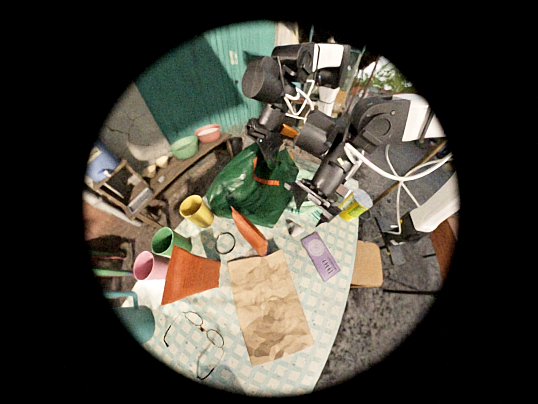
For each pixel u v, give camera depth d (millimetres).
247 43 1002
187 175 1397
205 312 216
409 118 76
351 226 356
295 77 151
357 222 365
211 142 1162
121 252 804
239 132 2040
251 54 1187
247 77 133
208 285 178
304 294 250
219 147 1804
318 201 186
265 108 205
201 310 217
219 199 355
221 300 236
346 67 201
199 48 658
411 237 216
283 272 279
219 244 316
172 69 619
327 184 191
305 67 133
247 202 387
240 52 1035
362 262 541
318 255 303
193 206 322
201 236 326
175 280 112
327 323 208
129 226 857
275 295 248
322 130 150
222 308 226
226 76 1136
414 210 211
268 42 1239
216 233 334
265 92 144
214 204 345
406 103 68
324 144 160
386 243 309
